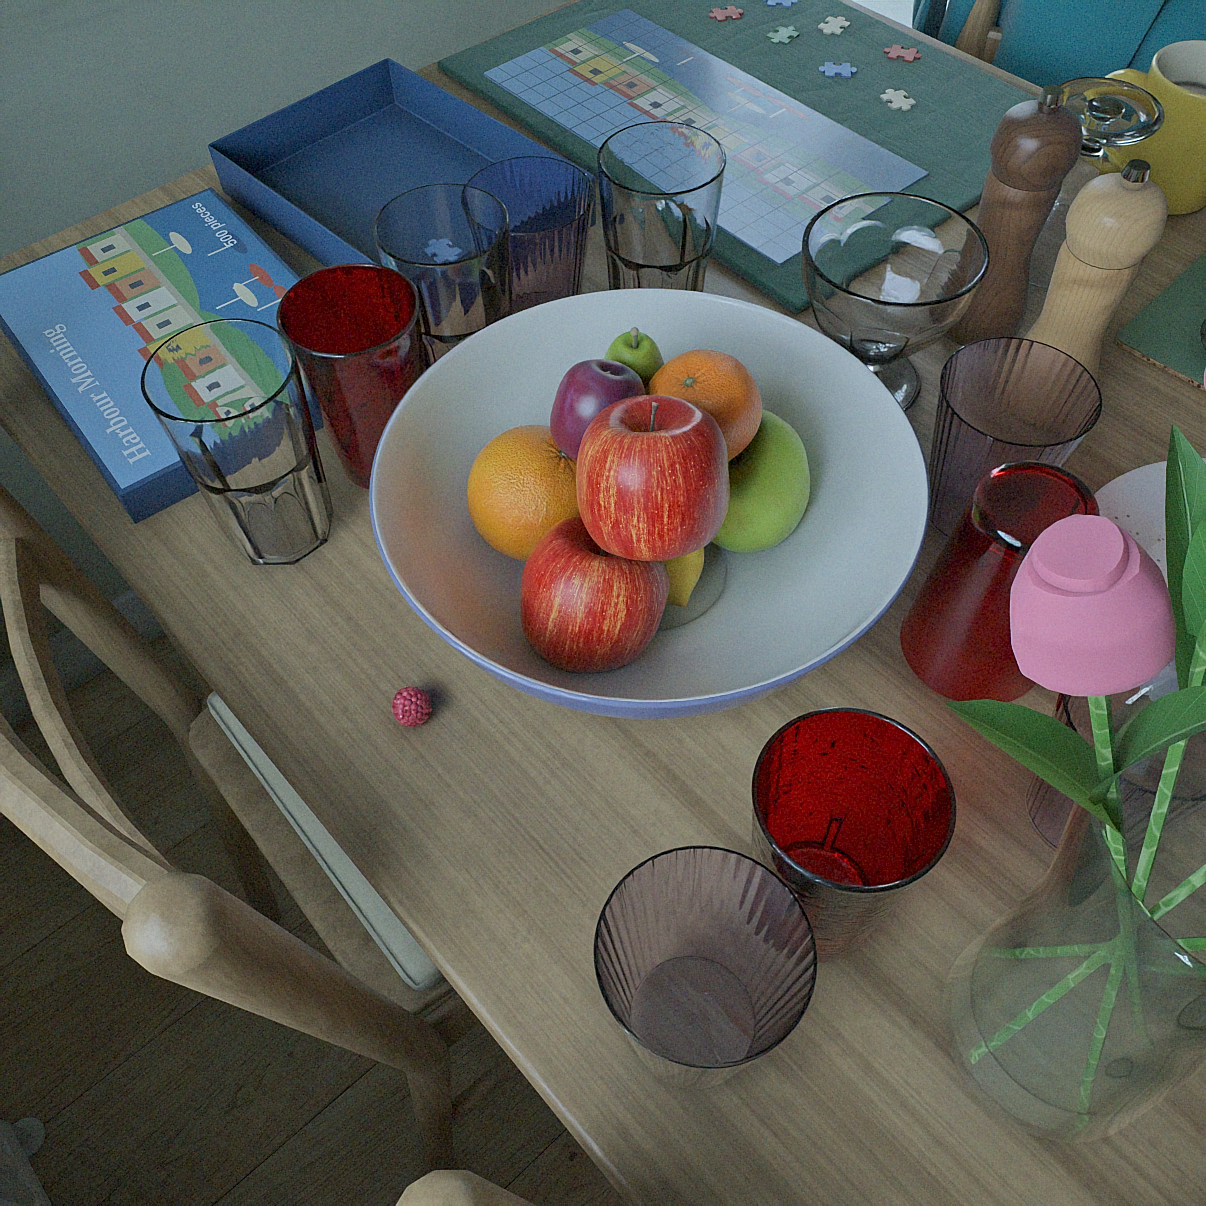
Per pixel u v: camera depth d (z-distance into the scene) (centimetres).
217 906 40.0
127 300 75.6
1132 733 27.9
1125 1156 46.0
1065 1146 46.2
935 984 50.2
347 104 90.9
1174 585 32.1
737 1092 47.7
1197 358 73.5
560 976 50.7
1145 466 65.9
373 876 53.8
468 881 53.5
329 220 84.7
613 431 49.9
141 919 39.2
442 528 60.4
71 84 102.7
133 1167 114.2
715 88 93.3
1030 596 22.0
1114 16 101.7
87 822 44.2
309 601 63.6
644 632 54.6
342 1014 55.6
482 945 51.7
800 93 92.9
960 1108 47.2
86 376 71.1
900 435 58.2
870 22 99.7
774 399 65.0
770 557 62.2
